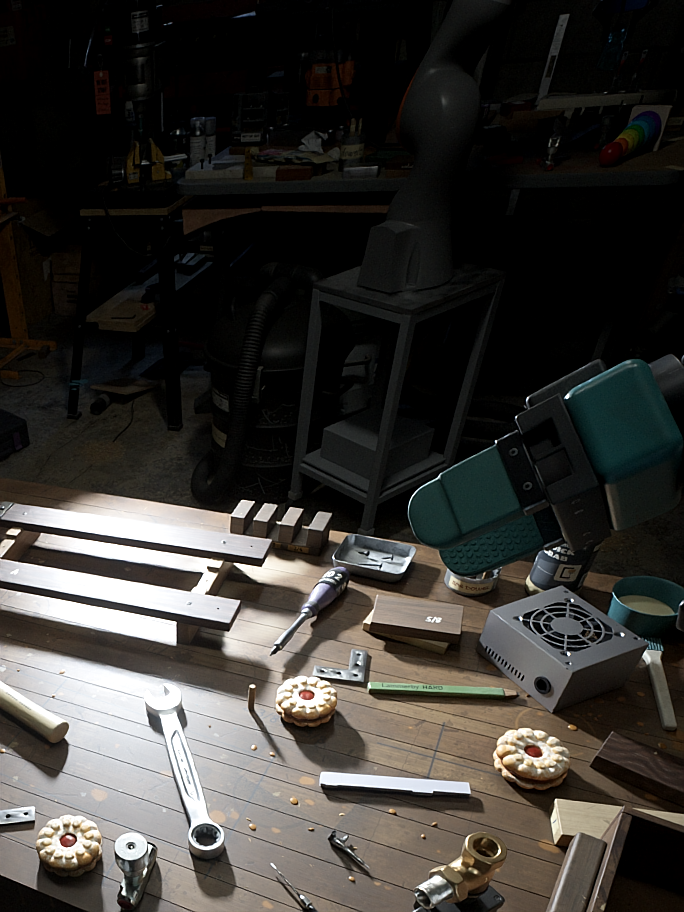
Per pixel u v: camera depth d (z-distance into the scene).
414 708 0.870
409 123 1.852
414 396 3.127
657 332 2.249
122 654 0.999
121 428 3.400
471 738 0.830
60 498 1.299
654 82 3.281
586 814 0.725
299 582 1.057
